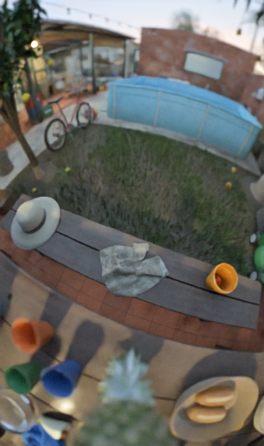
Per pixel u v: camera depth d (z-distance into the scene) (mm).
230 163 2037
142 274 712
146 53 3615
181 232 1355
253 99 2742
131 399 129
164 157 1913
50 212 845
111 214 1383
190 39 2472
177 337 924
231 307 635
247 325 579
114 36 2392
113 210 1400
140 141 1997
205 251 1272
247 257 1254
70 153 1891
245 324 583
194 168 1735
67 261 724
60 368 207
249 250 1257
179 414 199
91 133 2198
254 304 653
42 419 144
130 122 2475
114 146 1952
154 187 1580
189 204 1502
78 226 825
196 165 1886
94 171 1698
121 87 1946
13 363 243
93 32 1756
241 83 3236
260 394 186
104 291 1077
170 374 277
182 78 4230
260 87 2168
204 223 1353
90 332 328
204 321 936
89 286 1087
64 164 1734
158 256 749
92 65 2779
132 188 1585
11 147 2091
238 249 1294
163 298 662
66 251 750
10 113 820
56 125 2439
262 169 2117
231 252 1236
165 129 2401
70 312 349
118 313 1003
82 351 300
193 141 2257
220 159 2052
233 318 605
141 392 156
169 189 1611
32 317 327
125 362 264
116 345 316
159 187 1615
